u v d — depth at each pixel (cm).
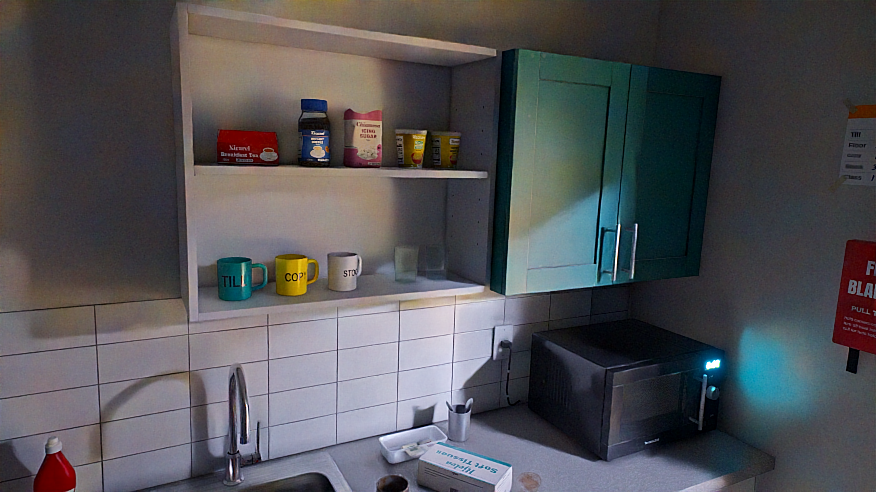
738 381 187.9
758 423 182.7
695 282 200.3
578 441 177.4
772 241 176.0
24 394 133.4
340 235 162.2
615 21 200.5
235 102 143.7
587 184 164.8
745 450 180.3
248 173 125.8
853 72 155.4
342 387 171.2
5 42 122.8
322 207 158.5
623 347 184.3
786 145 171.2
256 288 138.9
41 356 133.7
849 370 157.1
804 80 166.2
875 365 153.7
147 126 137.2
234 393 148.6
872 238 152.9
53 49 126.7
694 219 188.1
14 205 127.6
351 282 148.0
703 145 184.5
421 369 183.6
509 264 154.9
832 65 159.7
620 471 164.9
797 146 168.5
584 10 193.4
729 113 186.6
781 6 171.2
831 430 164.1
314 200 157.1
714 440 185.7
